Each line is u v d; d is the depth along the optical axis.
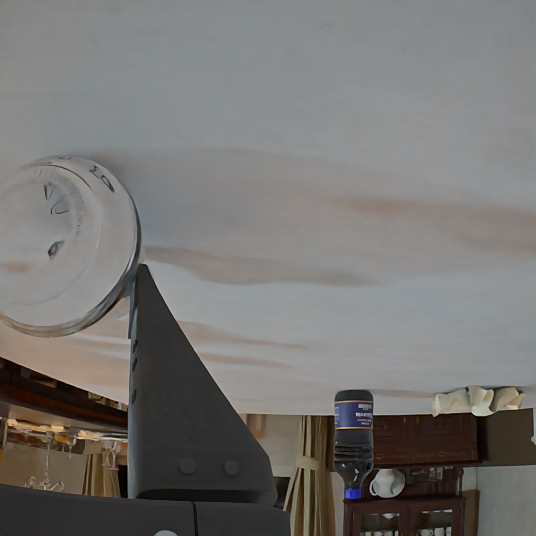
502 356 0.480
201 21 0.115
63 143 0.166
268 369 0.568
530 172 0.169
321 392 0.740
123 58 0.127
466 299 0.311
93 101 0.145
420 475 4.609
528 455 3.350
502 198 0.189
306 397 0.803
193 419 0.122
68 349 0.524
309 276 0.283
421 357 0.485
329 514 4.592
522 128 0.145
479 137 0.153
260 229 0.229
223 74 0.134
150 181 0.192
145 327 0.149
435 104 0.140
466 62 0.121
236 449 0.117
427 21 0.109
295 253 0.253
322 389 0.709
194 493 0.106
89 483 4.794
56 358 0.587
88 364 0.609
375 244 0.239
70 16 0.110
